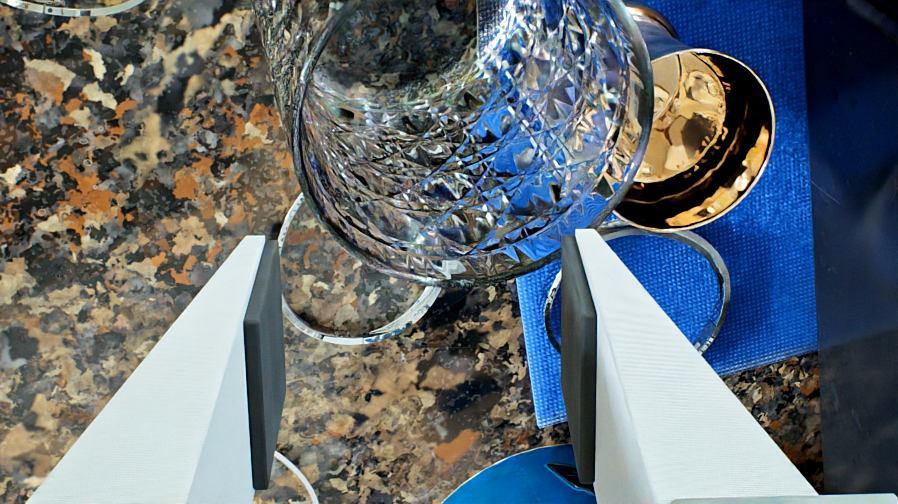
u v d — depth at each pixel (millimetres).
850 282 503
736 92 460
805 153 531
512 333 536
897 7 429
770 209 537
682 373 188
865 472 530
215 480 181
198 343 199
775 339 560
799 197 538
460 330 530
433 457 549
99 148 472
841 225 499
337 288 512
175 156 479
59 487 163
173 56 466
